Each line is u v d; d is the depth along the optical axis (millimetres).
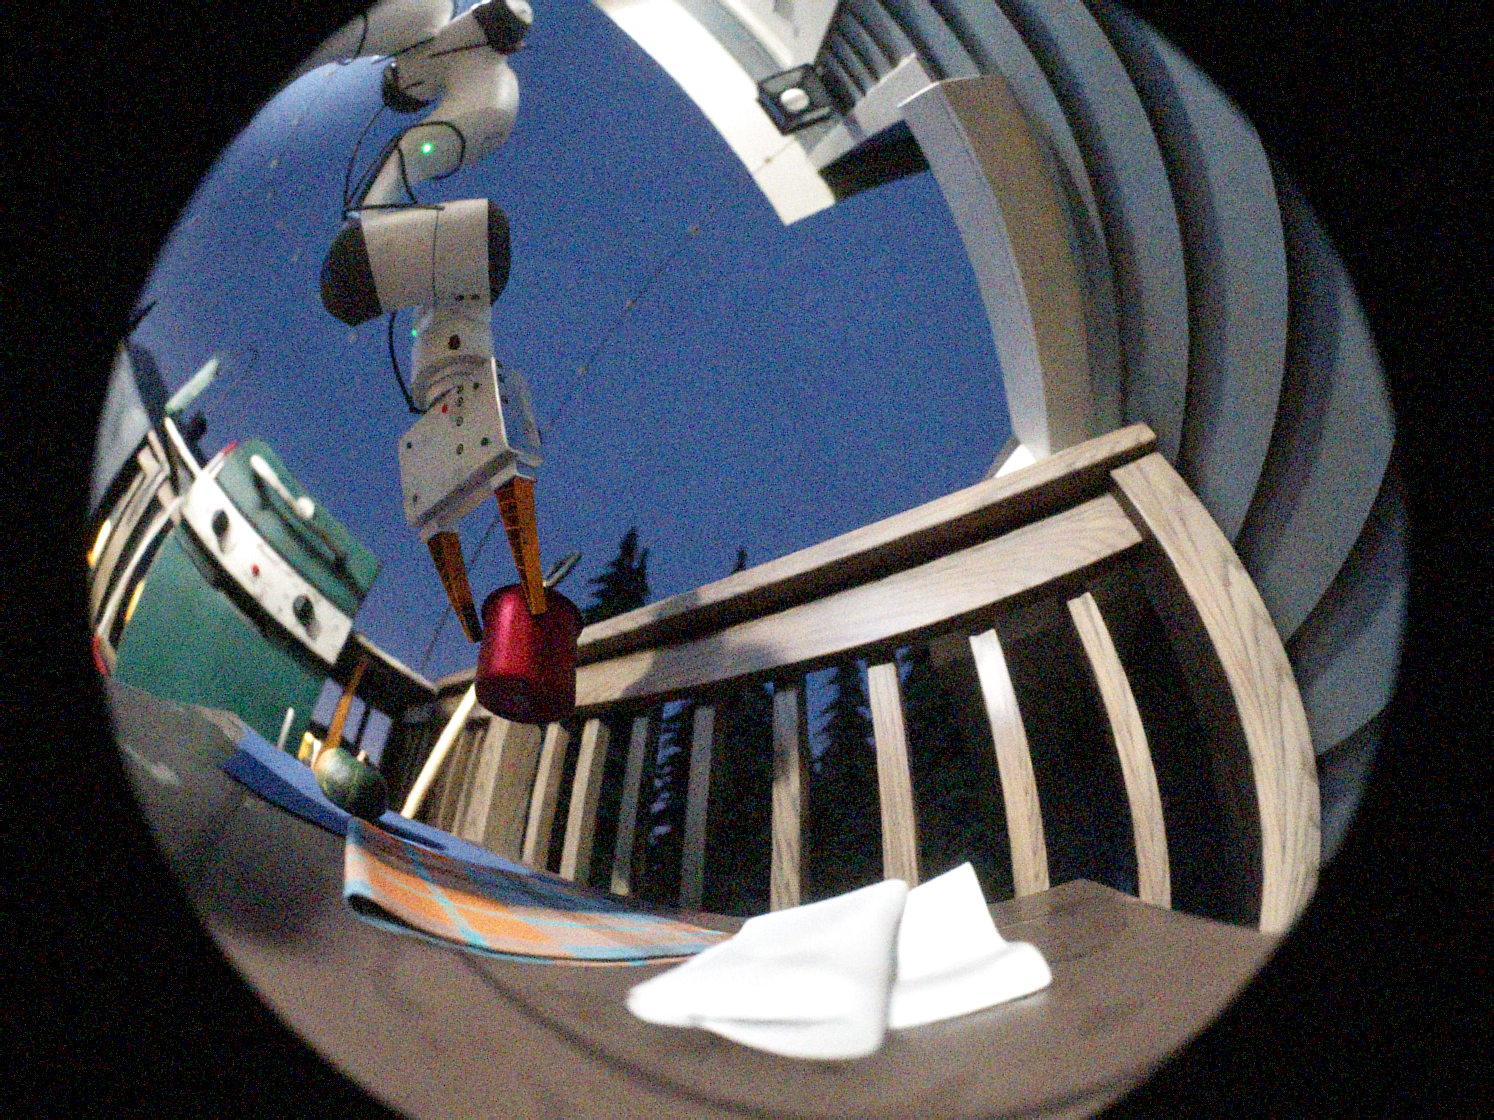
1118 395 361
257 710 330
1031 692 619
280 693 403
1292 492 98
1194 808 249
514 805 602
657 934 141
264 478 432
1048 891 140
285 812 69
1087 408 451
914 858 294
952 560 439
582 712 659
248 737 125
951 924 89
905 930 95
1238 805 101
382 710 1133
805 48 408
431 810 760
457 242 196
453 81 129
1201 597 210
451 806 745
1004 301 424
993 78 151
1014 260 330
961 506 420
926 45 184
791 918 107
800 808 393
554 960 78
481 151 220
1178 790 305
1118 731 250
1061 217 265
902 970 78
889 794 352
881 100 404
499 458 253
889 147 1233
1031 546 387
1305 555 87
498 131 208
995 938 75
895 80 310
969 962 67
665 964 102
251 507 419
